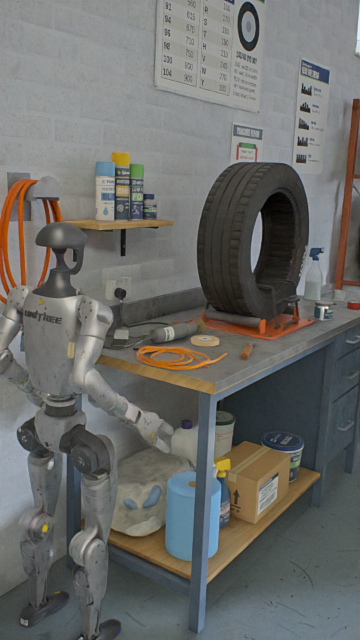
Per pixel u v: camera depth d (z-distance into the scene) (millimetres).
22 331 1955
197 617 2028
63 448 1802
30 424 1909
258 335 2354
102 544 1873
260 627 2085
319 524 2737
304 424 2880
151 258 2589
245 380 2041
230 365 1986
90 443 1782
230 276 2278
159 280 2662
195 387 1854
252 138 3114
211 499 2112
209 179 2860
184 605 2180
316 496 2872
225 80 2824
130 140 2359
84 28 2075
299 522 2746
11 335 1820
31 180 1893
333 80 3838
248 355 2068
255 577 2352
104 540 1881
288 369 2880
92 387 1625
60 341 1706
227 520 2375
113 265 2395
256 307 2387
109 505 1868
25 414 2138
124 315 2421
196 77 2635
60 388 1747
